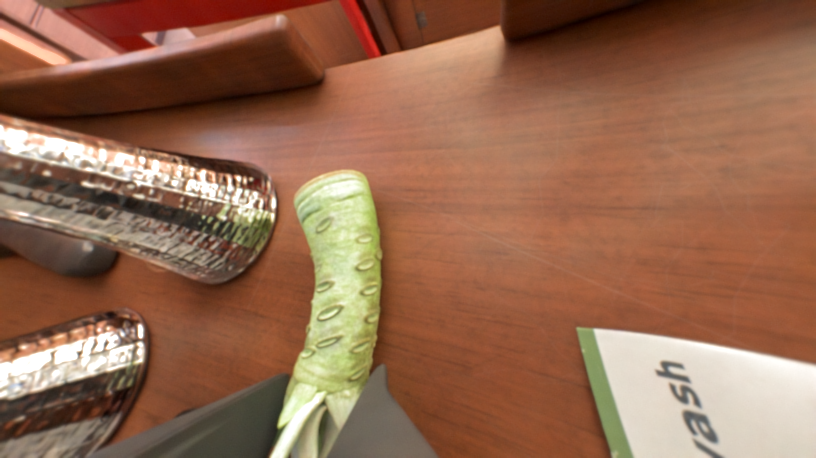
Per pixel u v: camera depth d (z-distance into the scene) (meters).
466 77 0.122
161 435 0.057
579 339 0.080
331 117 0.150
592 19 0.107
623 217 0.086
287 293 0.129
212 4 0.227
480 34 0.125
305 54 0.143
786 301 0.072
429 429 0.091
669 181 0.084
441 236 0.107
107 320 0.154
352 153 0.137
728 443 0.065
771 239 0.075
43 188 0.092
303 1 0.198
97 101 0.232
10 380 0.127
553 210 0.094
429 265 0.105
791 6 0.087
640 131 0.091
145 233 0.111
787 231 0.074
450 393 0.091
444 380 0.093
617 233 0.085
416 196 0.116
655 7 0.100
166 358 0.148
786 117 0.080
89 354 0.140
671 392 0.070
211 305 0.147
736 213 0.078
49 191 0.093
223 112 0.193
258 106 0.179
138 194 0.105
